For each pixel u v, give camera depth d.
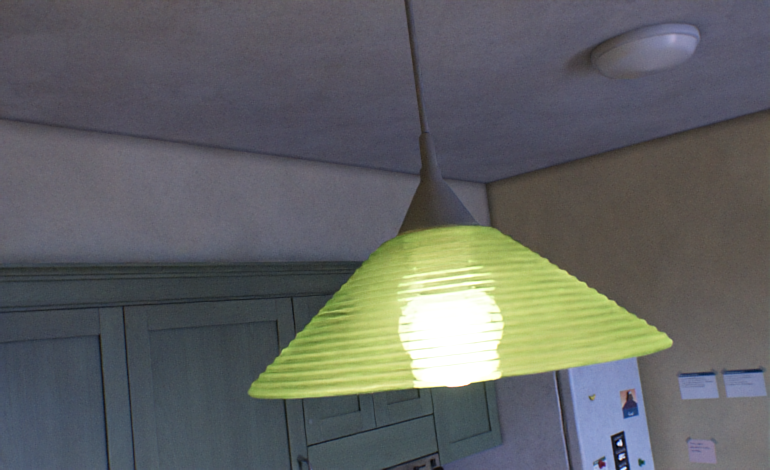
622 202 3.346
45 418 1.640
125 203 2.268
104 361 1.755
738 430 3.015
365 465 2.334
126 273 1.849
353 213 3.026
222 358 2.013
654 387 3.236
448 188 0.604
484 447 2.811
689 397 3.140
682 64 2.280
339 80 2.053
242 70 1.895
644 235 3.279
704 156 3.124
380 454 2.392
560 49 2.024
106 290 1.810
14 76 1.759
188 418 1.904
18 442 1.590
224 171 2.572
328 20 1.665
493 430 2.873
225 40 1.704
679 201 3.185
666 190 3.222
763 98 2.800
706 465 3.091
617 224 3.358
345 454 2.279
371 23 1.709
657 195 3.246
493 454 2.943
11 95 1.873
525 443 2.853
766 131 2.974
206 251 2.458
